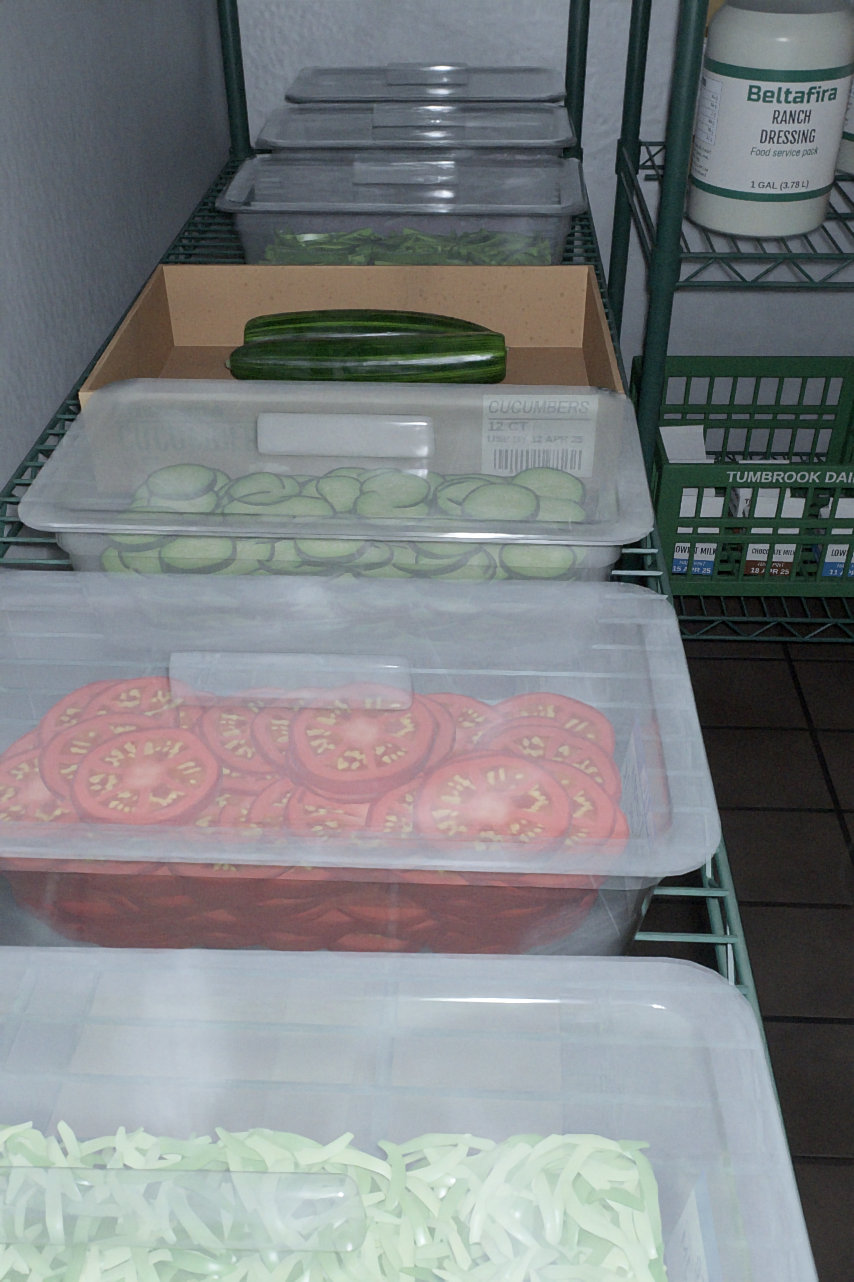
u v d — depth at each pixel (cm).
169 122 130.1
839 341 175.0
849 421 170.7
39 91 92.4
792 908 135.8
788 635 178.3
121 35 112.6
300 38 154.1
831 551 150.6
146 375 92.2
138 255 119.6
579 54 145.5
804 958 130.1
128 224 116.0
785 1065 119.4
